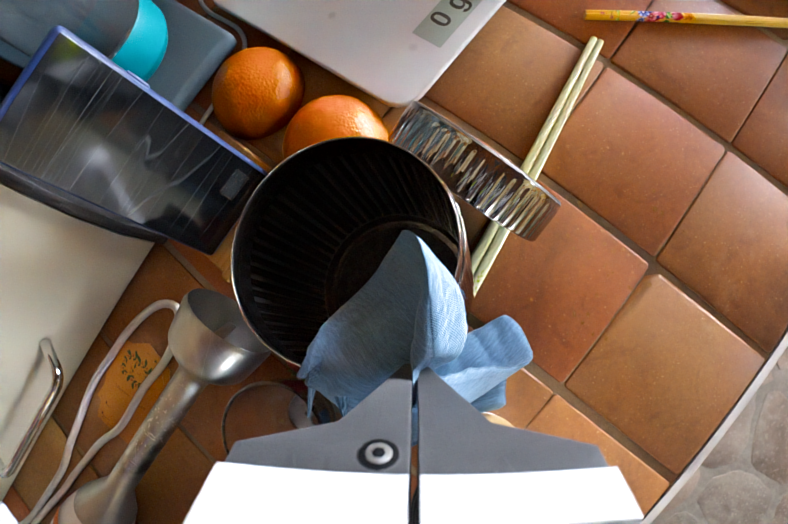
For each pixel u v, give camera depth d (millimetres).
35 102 147
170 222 227
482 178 158
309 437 81
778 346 209
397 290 144
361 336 135
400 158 160
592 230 238
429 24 249
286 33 268
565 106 241
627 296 231
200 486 268
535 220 173
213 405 272
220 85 257
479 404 212
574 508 58
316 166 173
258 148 283
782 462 935
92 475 287
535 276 242
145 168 199
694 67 233
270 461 73
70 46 145
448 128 160
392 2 256
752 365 211
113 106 171
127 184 197
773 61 223
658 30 239
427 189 185
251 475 67
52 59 143
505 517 58
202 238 249
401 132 178
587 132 243
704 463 979
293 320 194
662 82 236
